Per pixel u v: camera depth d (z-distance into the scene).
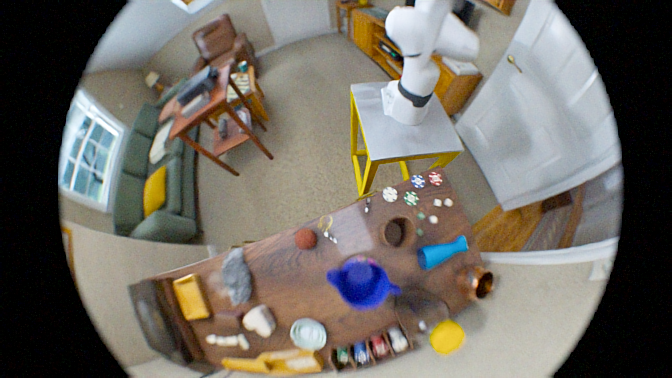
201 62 1.321
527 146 0.683
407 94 0.453
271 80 1.769
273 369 0.279
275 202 1.291
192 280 0.381
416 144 0.540
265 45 1.929
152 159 0.960
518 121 0.686
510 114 0.730
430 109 0.586
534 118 0.538
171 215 0.853
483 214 1.148
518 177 0.855
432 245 0.396
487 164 1.161
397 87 0.487
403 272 0.382
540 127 0.517
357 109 0.608
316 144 1.423
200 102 0.622
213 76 0.649
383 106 0.596
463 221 0.406
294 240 0.423
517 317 0.157
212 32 1.133
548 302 0.103
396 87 0.504
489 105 0.884
